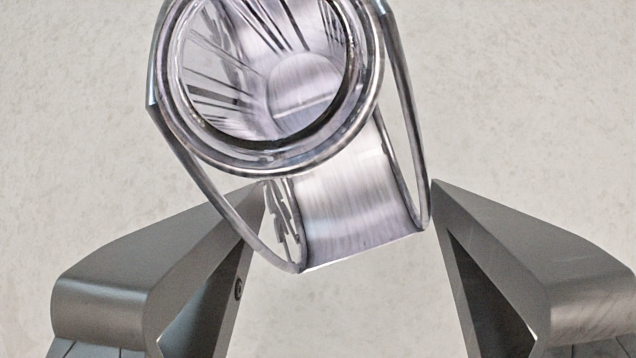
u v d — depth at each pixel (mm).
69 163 328
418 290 289
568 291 69
